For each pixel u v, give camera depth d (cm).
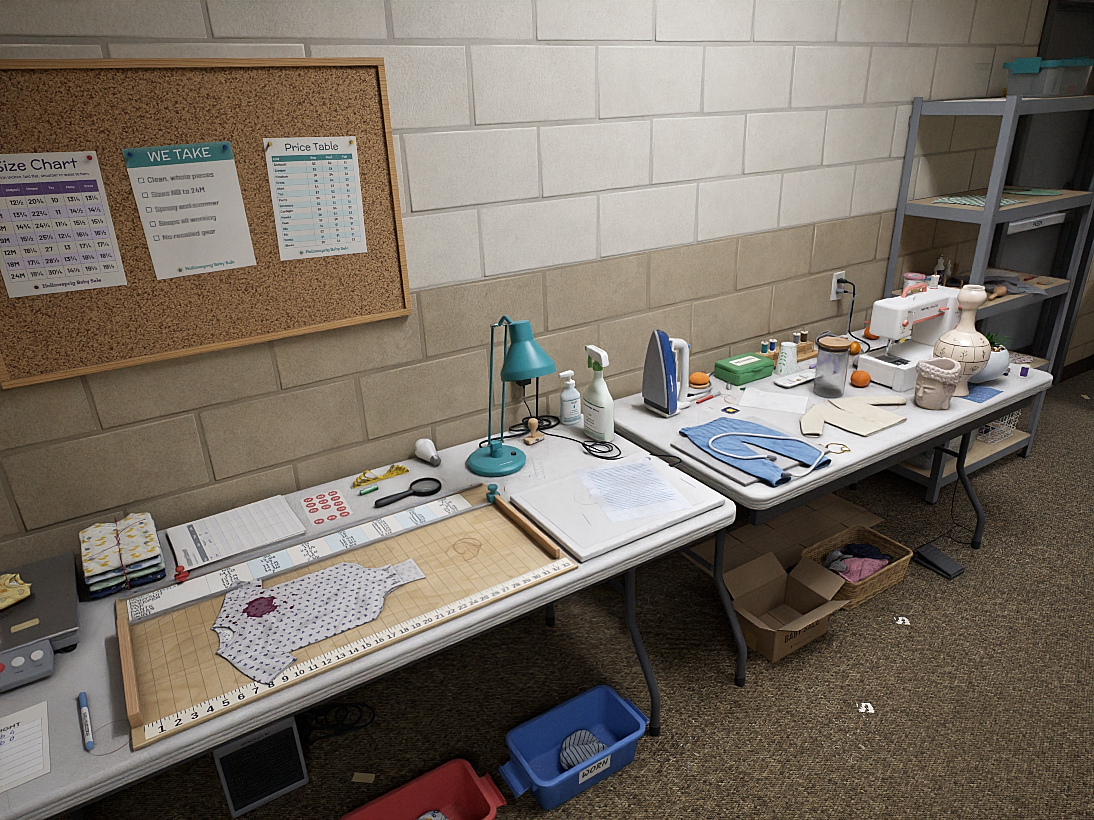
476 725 215.1
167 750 120.0
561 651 242.5
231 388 181.5
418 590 154.3
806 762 199.9
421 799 185.4
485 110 193.2
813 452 203.5
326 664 134.8
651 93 219.2
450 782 189.2
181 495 183.5
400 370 204.7
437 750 207.3
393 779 198.9
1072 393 426.2
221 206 165.8
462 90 188.2
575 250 223.0
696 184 240.2
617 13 204.6
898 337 243.5
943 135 302.1
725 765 199.8
